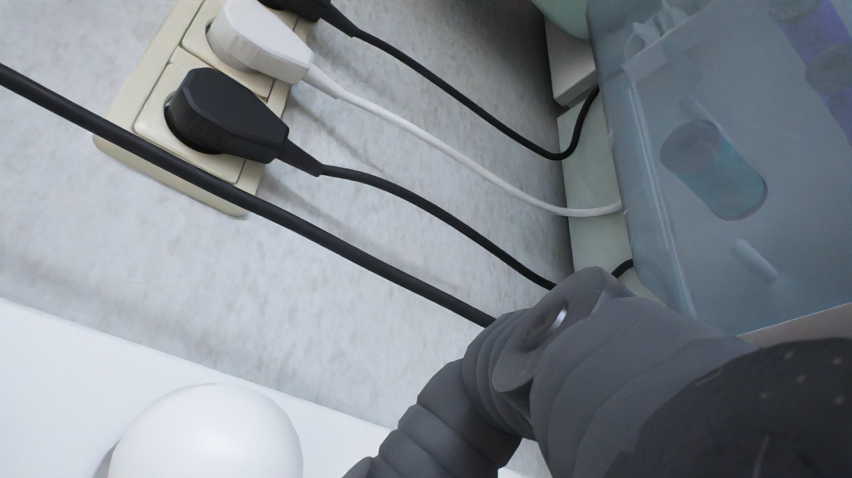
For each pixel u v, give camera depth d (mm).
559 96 598
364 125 402
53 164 242
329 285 318
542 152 492
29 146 239
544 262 494
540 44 726
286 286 298
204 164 283
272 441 140
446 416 73
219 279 273
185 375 187
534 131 597
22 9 263
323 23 421
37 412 156
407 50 489
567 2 525
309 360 288
